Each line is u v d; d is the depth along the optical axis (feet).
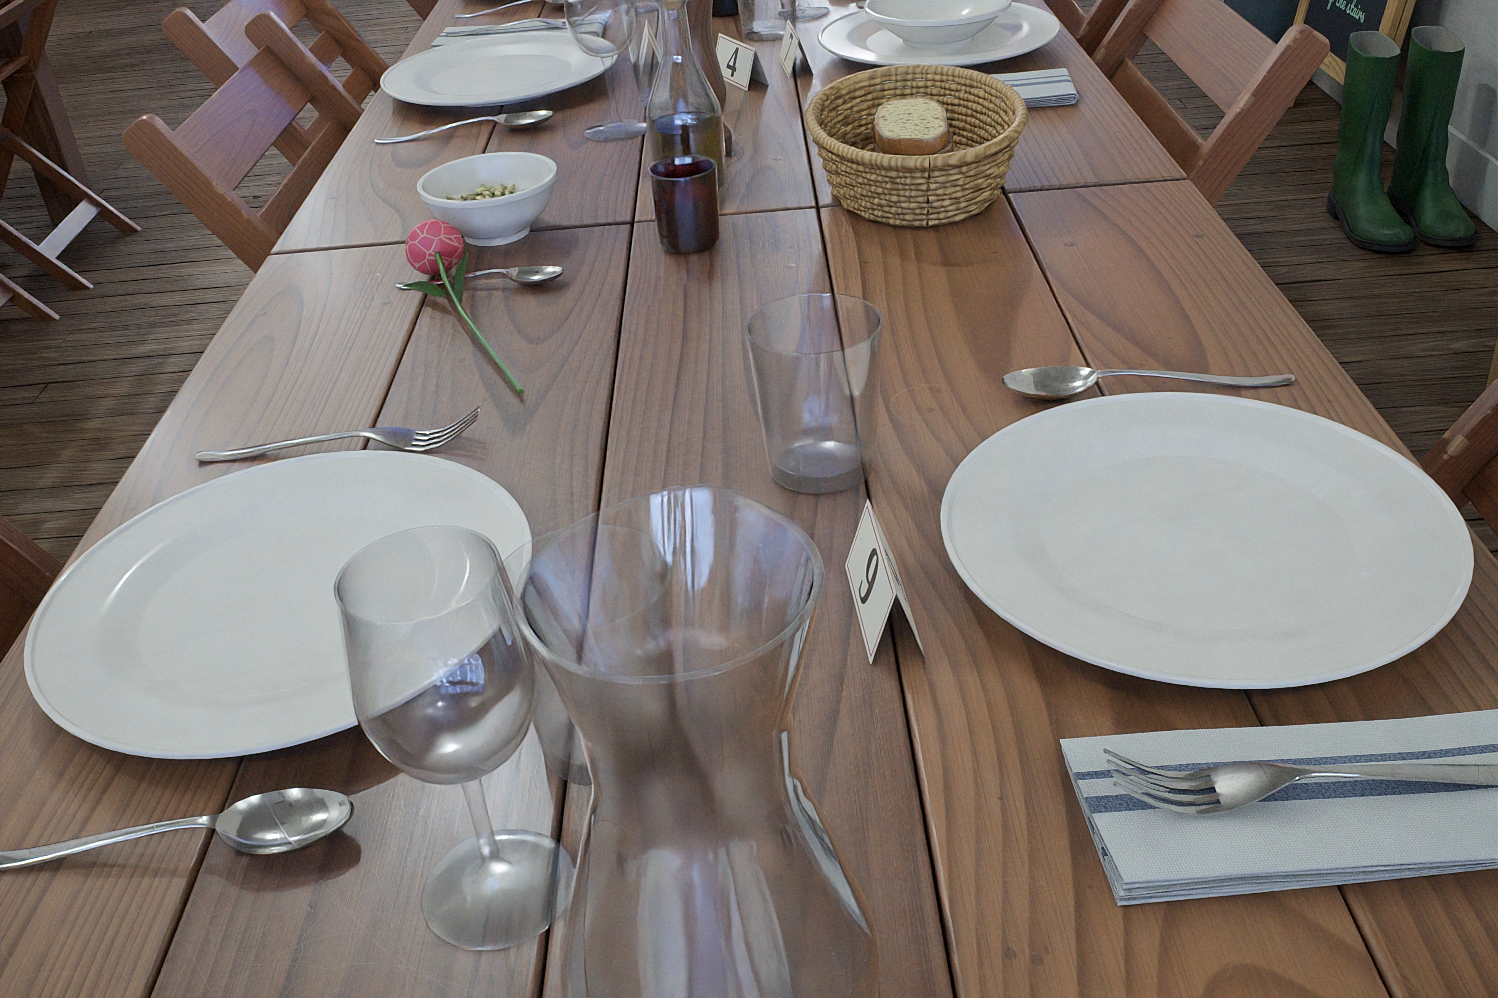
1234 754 2.000
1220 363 3.043
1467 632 2.241
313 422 3.139
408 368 3.325
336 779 2.160
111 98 14.844
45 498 7.871
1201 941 1.783
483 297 3.634
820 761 2.114
